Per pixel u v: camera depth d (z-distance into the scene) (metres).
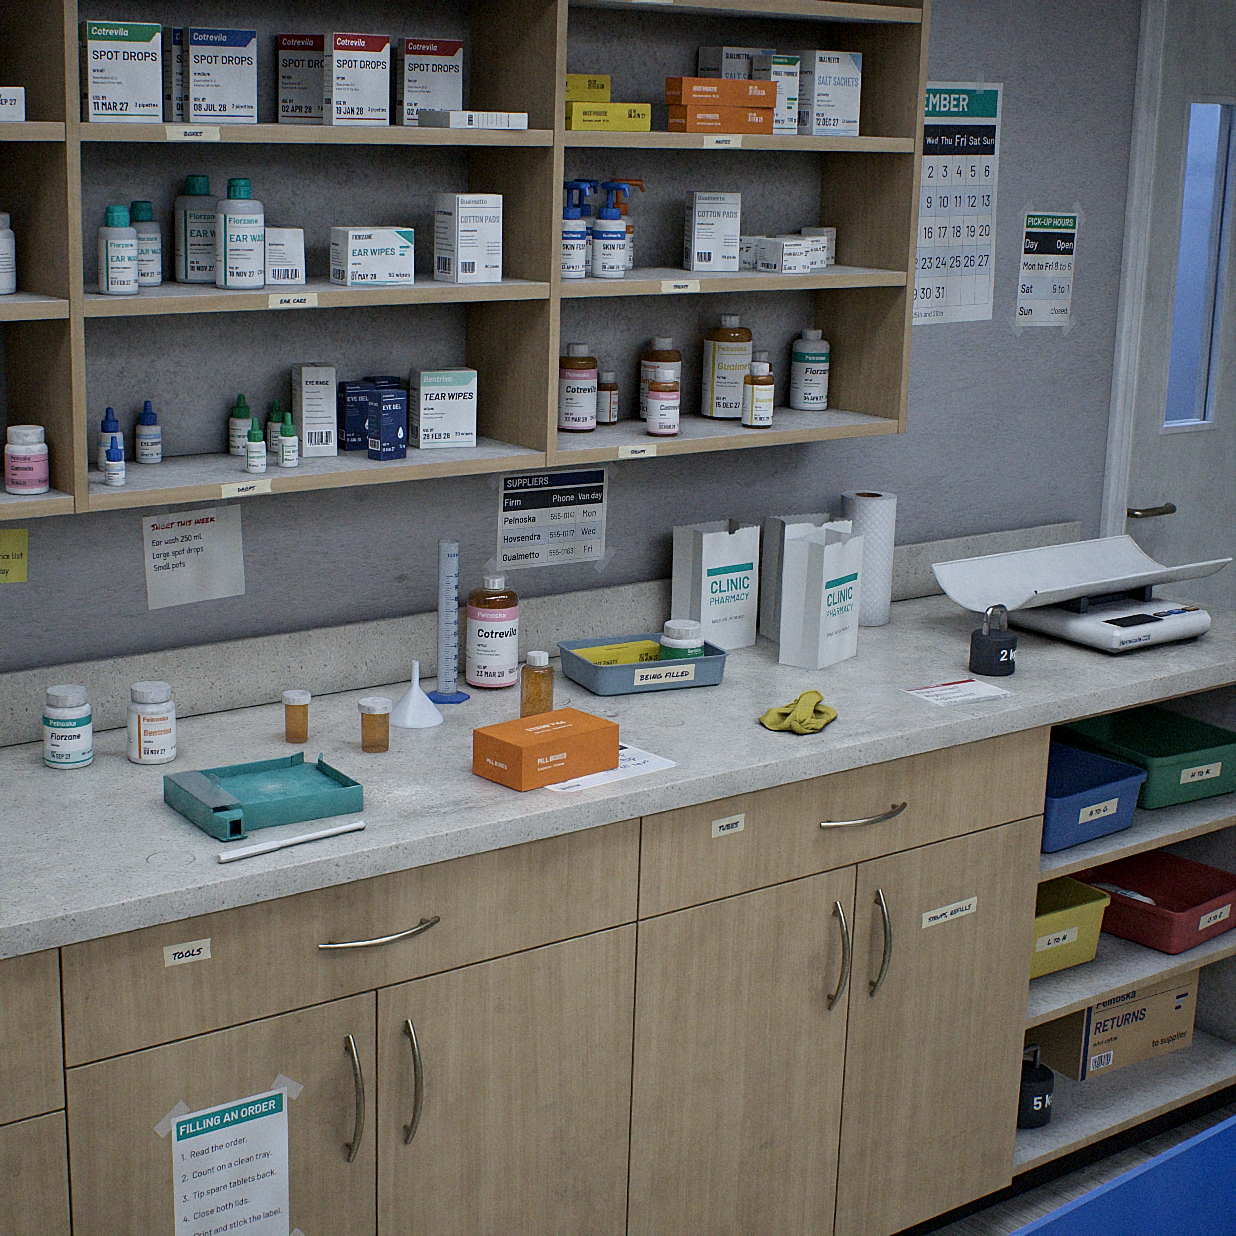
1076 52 3.856
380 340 3.069
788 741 2.961
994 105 3.752
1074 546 3.800
